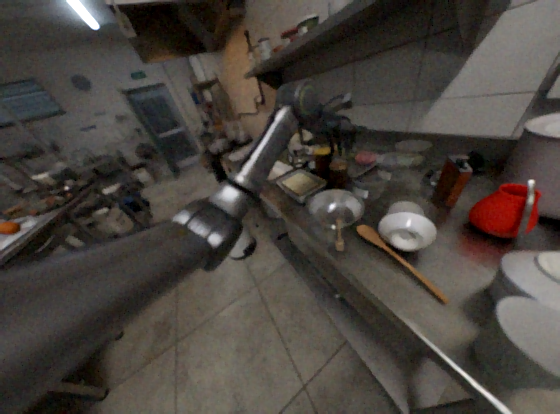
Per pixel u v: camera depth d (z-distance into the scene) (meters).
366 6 0.444
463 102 0.557
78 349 0.101
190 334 1.149
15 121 1.788
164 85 4.008
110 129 3.713
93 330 0.107
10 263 0.891
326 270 0.525
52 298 0.099
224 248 0.259
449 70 0.551
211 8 1.445
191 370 0.986
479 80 0.509
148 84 3.835
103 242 0.163
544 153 0.330
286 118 0.310
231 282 1.405
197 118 4.590
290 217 0.592
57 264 0.116
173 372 0.999
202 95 4.402
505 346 0.189
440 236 0.400
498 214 0.341
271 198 0.727
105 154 3.907
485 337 0.218
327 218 0.541
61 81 3.206
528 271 0.230
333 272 0.482
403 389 0.610
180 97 4.223
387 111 0.768
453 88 0.562
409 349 0.328
